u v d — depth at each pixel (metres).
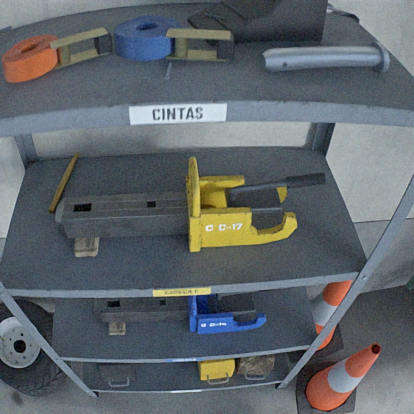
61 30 0.594
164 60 0.493
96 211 0.729
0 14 0.621
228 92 0.439
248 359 1.269
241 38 0.533
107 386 1.282
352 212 1.262
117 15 0.632
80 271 0.730
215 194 0.794
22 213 0.822
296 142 1.013
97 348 1.016
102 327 1.063
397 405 1.293
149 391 1.288
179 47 0.486
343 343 1.552
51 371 1.209
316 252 0.783
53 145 0.940
